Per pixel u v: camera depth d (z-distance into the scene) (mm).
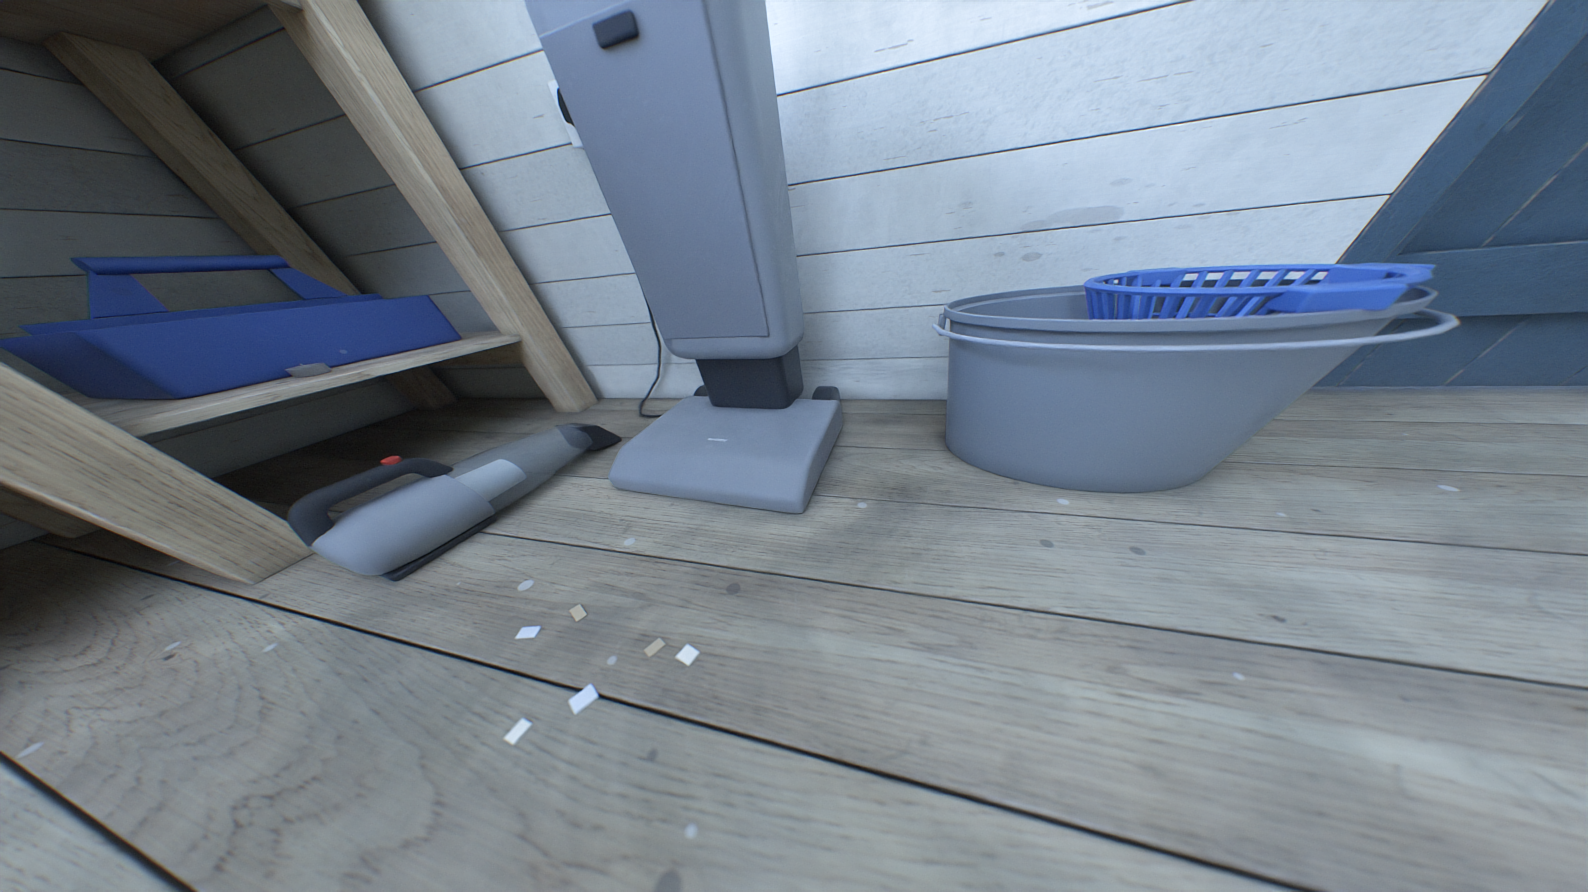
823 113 468
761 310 427
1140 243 485
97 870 210
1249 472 432
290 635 348
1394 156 389
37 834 228
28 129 544
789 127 485
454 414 930
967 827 193
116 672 329
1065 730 226
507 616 344
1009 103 425
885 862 185
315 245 764
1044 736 224
